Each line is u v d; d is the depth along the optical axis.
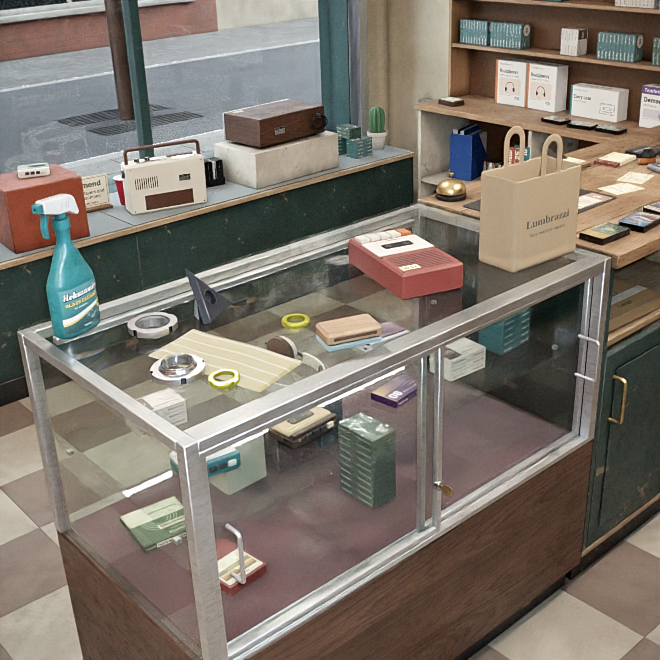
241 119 4.086
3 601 2.506
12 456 3.182
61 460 3.151
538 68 4.162
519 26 4.147
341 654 1.849
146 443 3.234
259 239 4.120
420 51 4.798
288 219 4.197
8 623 2.426
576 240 2.174
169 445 1.451
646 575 2.517
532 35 4.241
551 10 4.124
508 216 1.963
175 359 1.637
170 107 8.670
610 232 2.172
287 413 1.542
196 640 1.698
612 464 2.405
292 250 2.215
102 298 3.674
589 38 4.024
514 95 4.309
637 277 2.616
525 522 2.185
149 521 2.008
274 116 4.063
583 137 3.778
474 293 2.459
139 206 3.790
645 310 2.374
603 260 2.072
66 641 2.361
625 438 2.411
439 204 2.461
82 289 1.754
